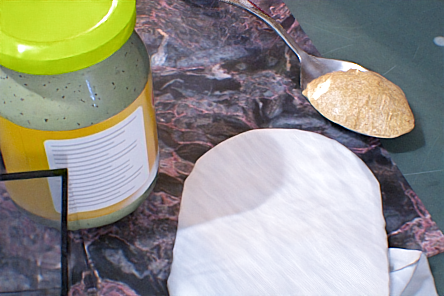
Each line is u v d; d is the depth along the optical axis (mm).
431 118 439
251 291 354
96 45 312
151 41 478
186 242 379
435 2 504
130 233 390
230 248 370
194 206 397
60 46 309
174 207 400
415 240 385
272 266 363
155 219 395
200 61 467
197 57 469
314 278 360
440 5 502
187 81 456
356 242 373
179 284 356
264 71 461
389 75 461
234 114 439
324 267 363
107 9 324
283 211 391
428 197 405
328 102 423
